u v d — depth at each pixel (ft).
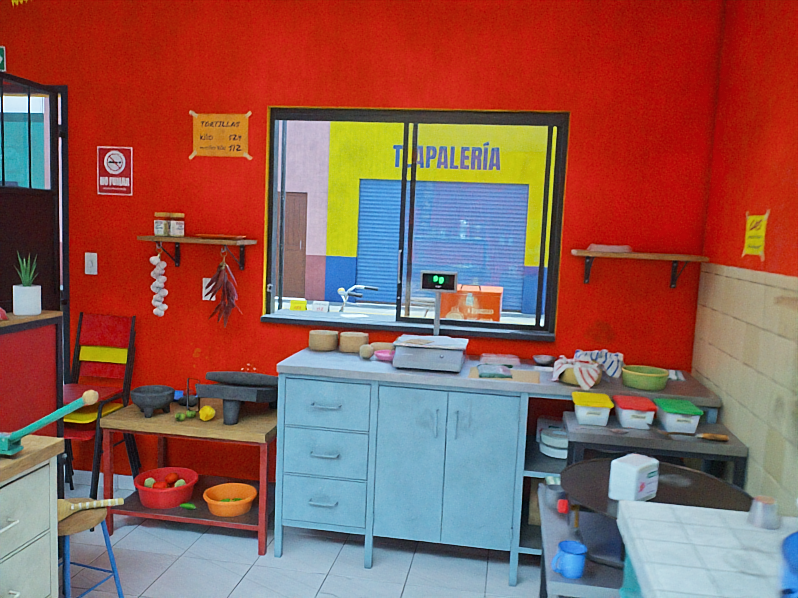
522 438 9.379
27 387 8.998
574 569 5.980
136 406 11.027
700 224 10.403
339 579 9.598
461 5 10.638
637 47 10.294
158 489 10.419
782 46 7.707
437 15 10.710
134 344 12.092
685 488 7.005
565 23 10.422
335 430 9.795
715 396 8.953
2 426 8.591
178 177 11.653
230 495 11.008
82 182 11.941
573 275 10.776
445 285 10.602
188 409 10.940
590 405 8.358
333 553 10.345
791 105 7.347
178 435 10.194
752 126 8.541
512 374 9.746
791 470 6.767
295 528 11.132
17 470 5.941
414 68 10.847
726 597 4.171
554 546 6.608
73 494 12.083
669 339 10.642
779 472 7.055
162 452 12.052
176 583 9.305
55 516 6.625
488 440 9.449
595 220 10.640
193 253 11.747
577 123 10.539
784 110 7.534
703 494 6.862
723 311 9.217
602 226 10.633
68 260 12.122
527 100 10.623
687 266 10.493
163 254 11.836
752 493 7.767
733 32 9.558
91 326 11.975
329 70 11.063
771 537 5.049
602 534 6.920
